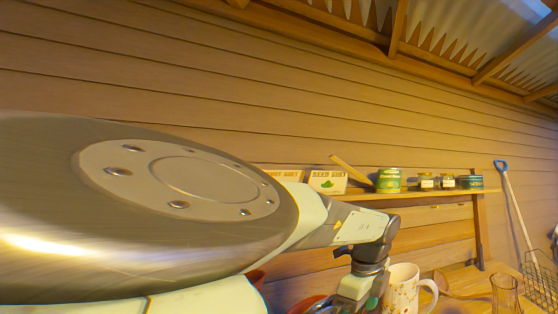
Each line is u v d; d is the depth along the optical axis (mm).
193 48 597
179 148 70
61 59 457
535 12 740
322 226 151
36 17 461
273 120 634
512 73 1207
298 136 653
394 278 451
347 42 853
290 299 486
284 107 661
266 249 63
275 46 728
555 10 690
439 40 919
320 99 742
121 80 491
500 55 975
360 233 220
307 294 505
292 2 702
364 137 772
